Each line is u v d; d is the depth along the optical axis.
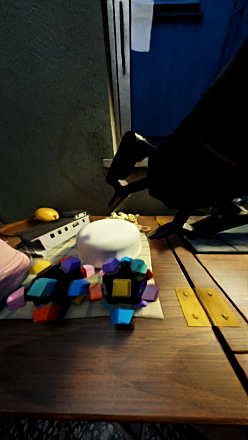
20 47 0.271
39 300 0.100
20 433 0.328
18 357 0.091
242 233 0.297
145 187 0.097
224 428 0.073
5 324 0.112
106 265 0.118
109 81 0.320
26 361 0.089
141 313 0.120
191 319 0.115
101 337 0.103
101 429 0.333
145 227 0.325
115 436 0.324
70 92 0.311
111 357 0.091
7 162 0.413
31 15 0.247
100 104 0.324
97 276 0.169
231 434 0.071
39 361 0.089
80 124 0.349
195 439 0.320
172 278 0.165
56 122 0.348
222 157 0.052
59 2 0.238
